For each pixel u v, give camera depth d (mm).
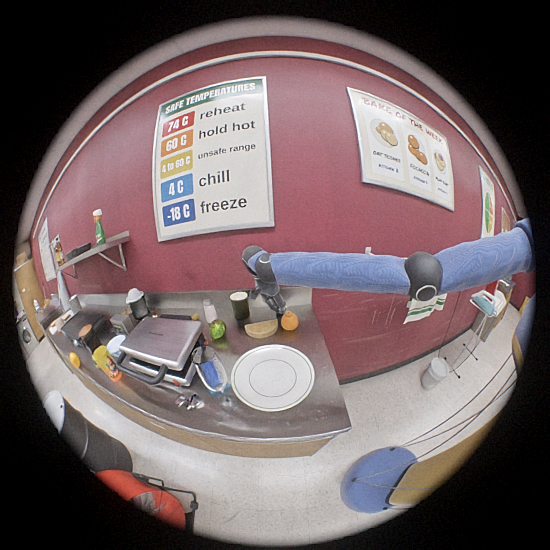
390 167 547
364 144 512
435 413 568
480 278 141
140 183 565
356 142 521
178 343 418
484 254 126
